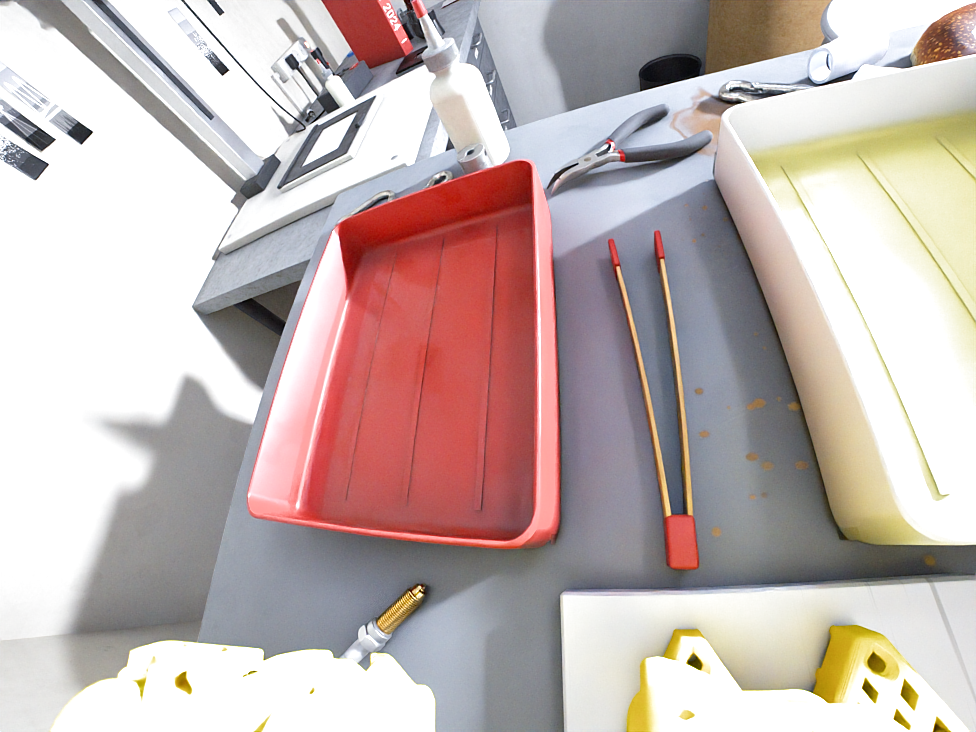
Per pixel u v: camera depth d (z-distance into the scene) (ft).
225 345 2.622
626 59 4.378
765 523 0.444
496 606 0.533
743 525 0.454
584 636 0.437
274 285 2.126
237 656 0.225
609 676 0.405
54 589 1.476
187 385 2.310
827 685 0.301
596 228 0.788
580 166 0.838
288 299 3.266
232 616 0.708
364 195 1.286
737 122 0.615
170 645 0.221
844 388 0.362
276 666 0.204
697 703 0.183
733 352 0.561
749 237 0.581
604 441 0.586
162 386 2.148
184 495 2.188
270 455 0.687
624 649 0.413
